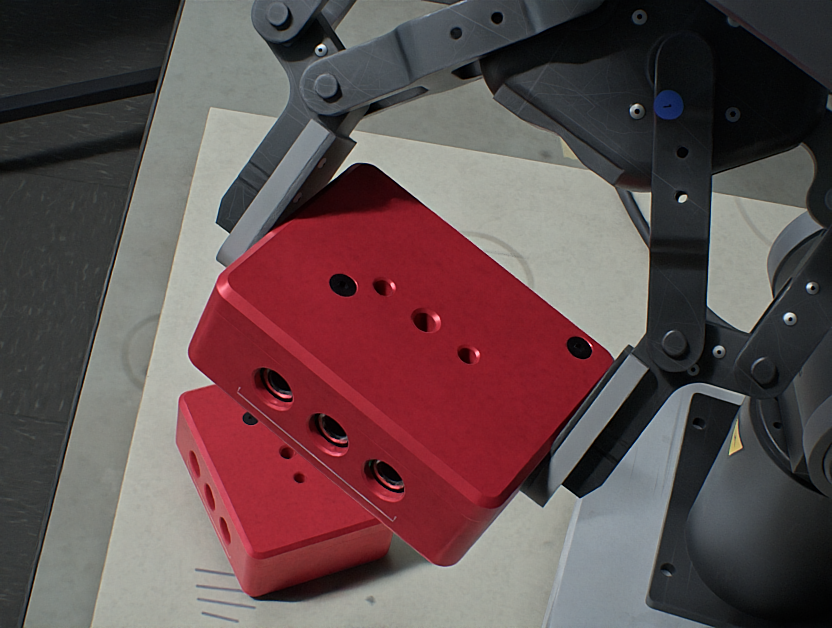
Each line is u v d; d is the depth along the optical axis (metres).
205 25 0.849
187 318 0.687
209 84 0.822
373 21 0.869
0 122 1.700
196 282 0.699
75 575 0.644
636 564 0.631
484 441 0.357
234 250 0.375
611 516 0.643
